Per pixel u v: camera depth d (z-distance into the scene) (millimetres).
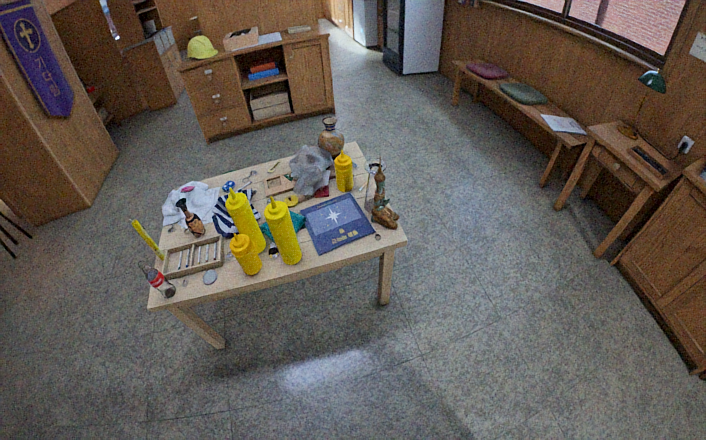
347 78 3273
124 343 1155
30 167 1486
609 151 1161
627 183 1089
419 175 1945
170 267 876
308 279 1428
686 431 628
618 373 911
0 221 1916
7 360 964
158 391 1008
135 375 1047
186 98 3370
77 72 2551
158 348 1154
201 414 959
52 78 1500
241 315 1293
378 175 839
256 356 1152
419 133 2323
